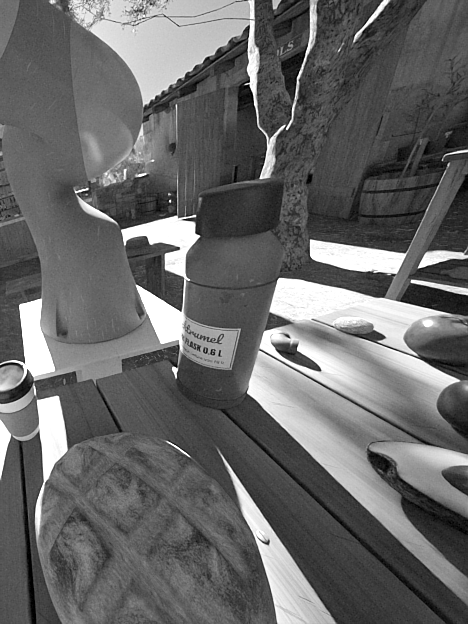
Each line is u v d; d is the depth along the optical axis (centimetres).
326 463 18.3
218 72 319.6
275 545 15.2
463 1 163.2
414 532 13.3
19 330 218.1
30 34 19.1
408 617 10.8
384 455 15.2
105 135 28.5
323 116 137.7
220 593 10.2
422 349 22.2
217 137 370.8
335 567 13.4
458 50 178.4
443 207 89.3
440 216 91.2
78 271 39.5
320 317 33.2
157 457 16.5
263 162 508.9
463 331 19.8
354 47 128.7
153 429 26.7
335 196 236.7
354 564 13.2
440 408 17.3
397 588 11.8
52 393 37.2
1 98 22.5
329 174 241.1
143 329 41.4
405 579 12.0
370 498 15.5
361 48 126.4
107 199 630.2
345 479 16.9
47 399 36.4
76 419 31.5
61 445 28.6
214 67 316.8
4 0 16.5
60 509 16.2
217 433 23.8
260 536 15.9
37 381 149.1
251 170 542.8
